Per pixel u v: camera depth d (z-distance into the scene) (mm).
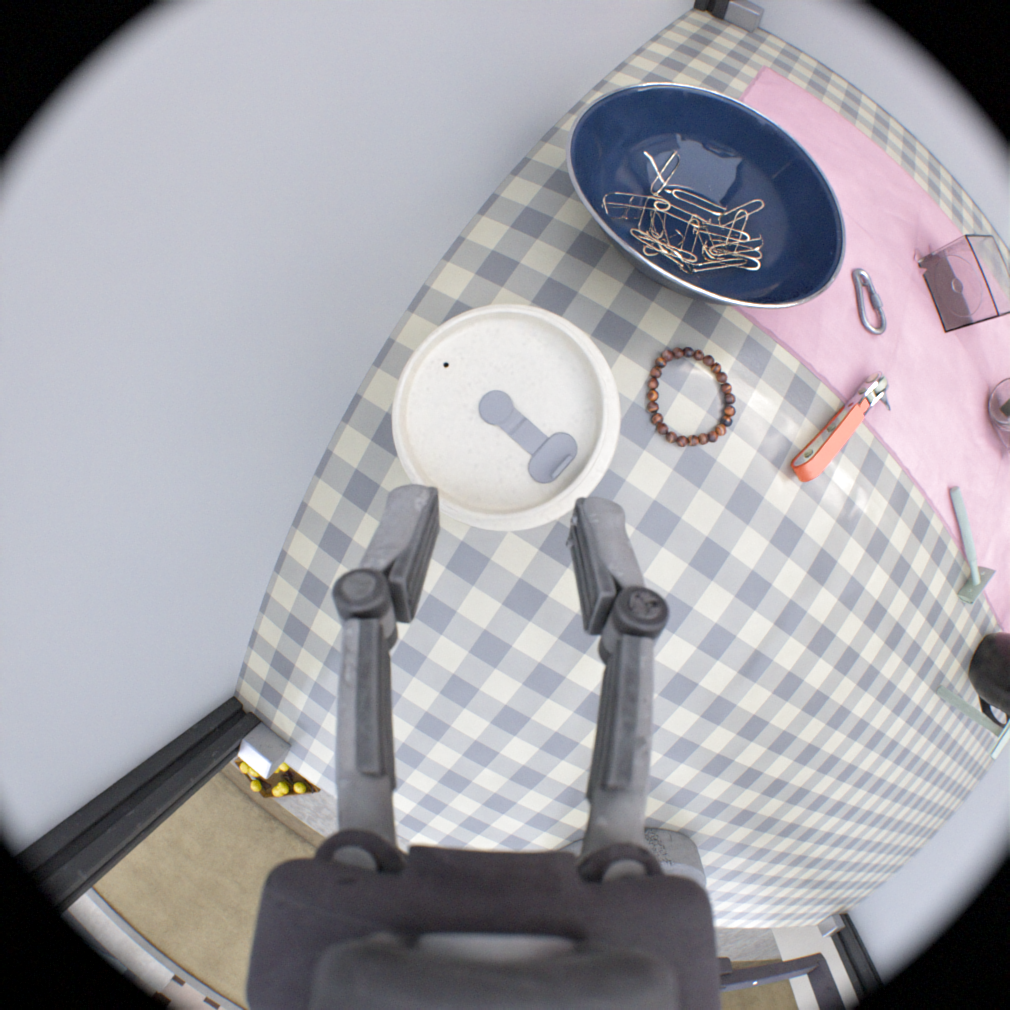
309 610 291
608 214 219
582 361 142
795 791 259
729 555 250
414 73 106
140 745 174
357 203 149
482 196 236
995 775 188
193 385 131
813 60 169
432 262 246
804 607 246
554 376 144
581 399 144
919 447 218
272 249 126
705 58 197
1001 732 117
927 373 209
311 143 101
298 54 61
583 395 144
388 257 201
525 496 150
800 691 251
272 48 52
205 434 153
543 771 282
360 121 110
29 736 68
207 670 248
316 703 301
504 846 297
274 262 132
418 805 301
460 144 173
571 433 146
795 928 667
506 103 169
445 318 257
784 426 237
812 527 240
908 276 201
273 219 115
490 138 189
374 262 194
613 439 149
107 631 127
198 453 154
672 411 246
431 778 295
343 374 240
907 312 206
